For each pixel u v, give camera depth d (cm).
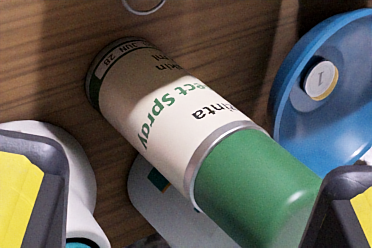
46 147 9.1
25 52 32.1
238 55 40.4
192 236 35.3
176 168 29.4
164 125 30.2
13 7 30.5
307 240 10.3
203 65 39.1
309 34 39.6
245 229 26.5
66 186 9.4
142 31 35.5
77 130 36.2
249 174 27.0
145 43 34.7
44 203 8.5
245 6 38.8
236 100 42.1
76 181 34.0
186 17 36.7
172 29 36.6
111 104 33.0
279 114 39.3
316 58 43.4
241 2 38.5
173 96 30.8
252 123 29.6
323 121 46.3
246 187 26.8
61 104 34.7
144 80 32.0
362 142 46.7
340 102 46.5
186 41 37.5
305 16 42.1
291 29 41.9
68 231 30.2
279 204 25.7
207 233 34.7
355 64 45.4
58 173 9.1
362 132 46.9
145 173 38.3
